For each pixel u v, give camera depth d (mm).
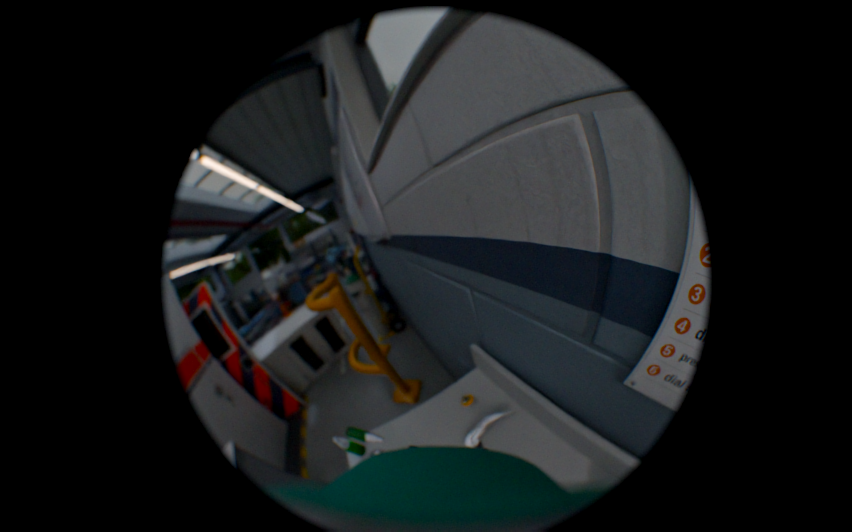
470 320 400
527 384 290
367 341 985
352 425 1048
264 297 4661
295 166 2370
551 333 186
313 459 700
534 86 61
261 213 3244
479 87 94
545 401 219
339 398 1343
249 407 689
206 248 1981
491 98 96
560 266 140
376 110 437
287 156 1872
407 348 1805
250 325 2166
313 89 841
